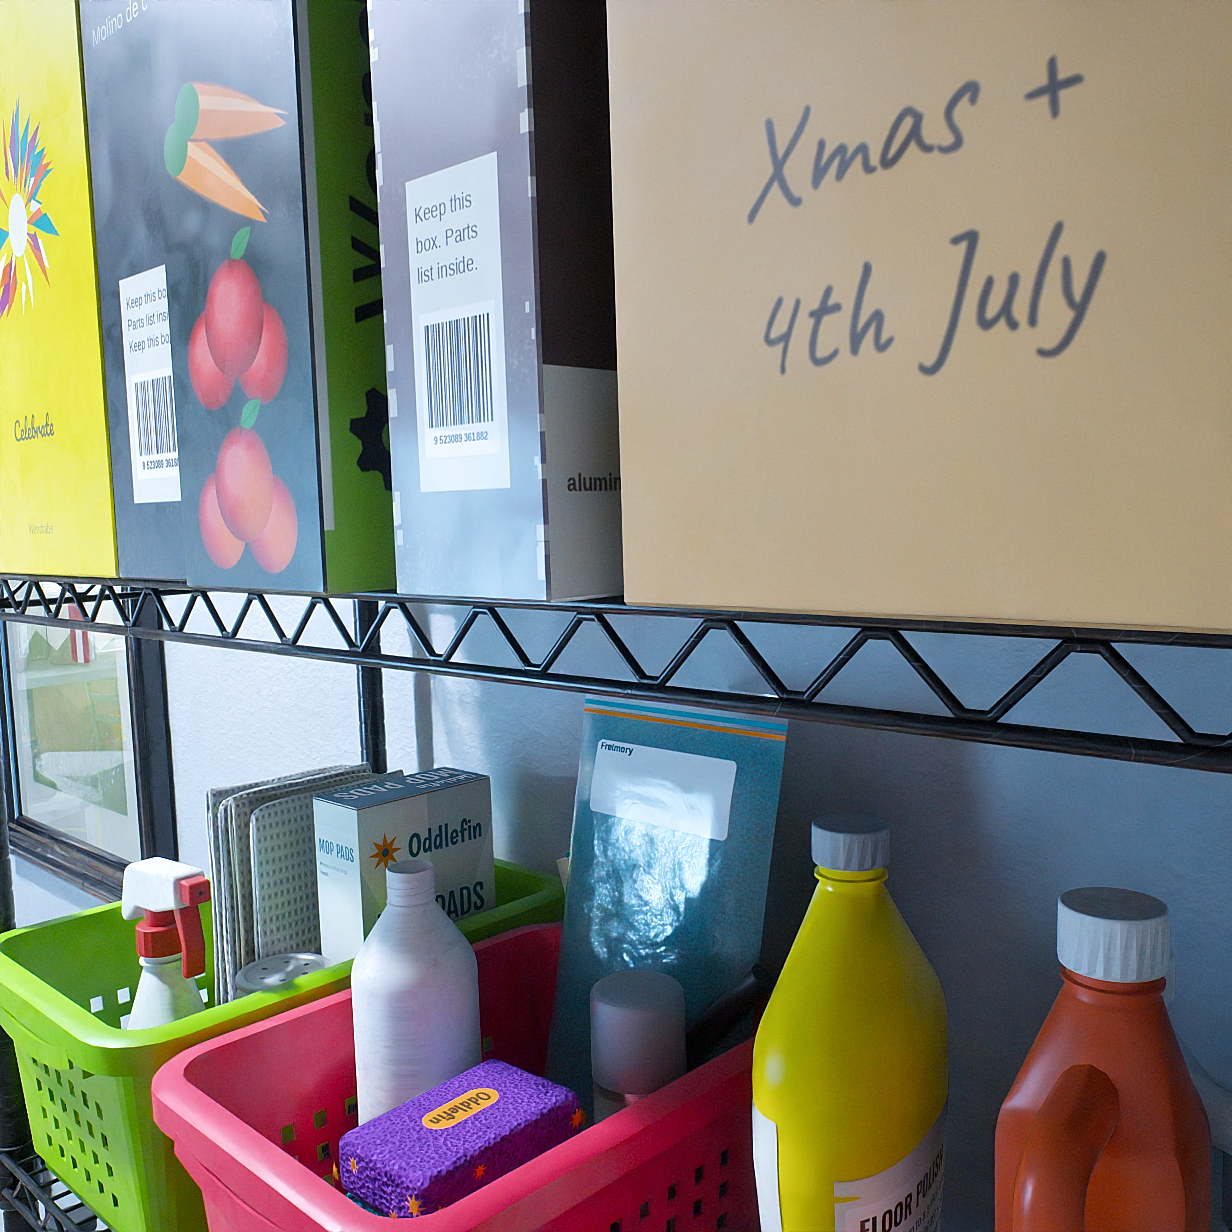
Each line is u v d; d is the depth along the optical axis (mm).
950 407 270
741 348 310
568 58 361
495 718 1069
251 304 458
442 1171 561
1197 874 652
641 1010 663
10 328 699
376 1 396
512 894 983
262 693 1363
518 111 354
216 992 947
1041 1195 401
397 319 404
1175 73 231
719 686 881
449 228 381
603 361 377
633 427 340
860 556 290
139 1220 727
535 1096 628
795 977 495
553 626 1004
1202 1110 449
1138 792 671
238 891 898
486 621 1066
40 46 632
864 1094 467
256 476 466
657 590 339
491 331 371
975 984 754
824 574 298
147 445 583
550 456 362
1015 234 256
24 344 686
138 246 571
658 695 371
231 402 476
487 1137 588
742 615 345
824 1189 468
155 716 1525
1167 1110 423
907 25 269
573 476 369
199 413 496
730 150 307
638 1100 667
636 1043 664
